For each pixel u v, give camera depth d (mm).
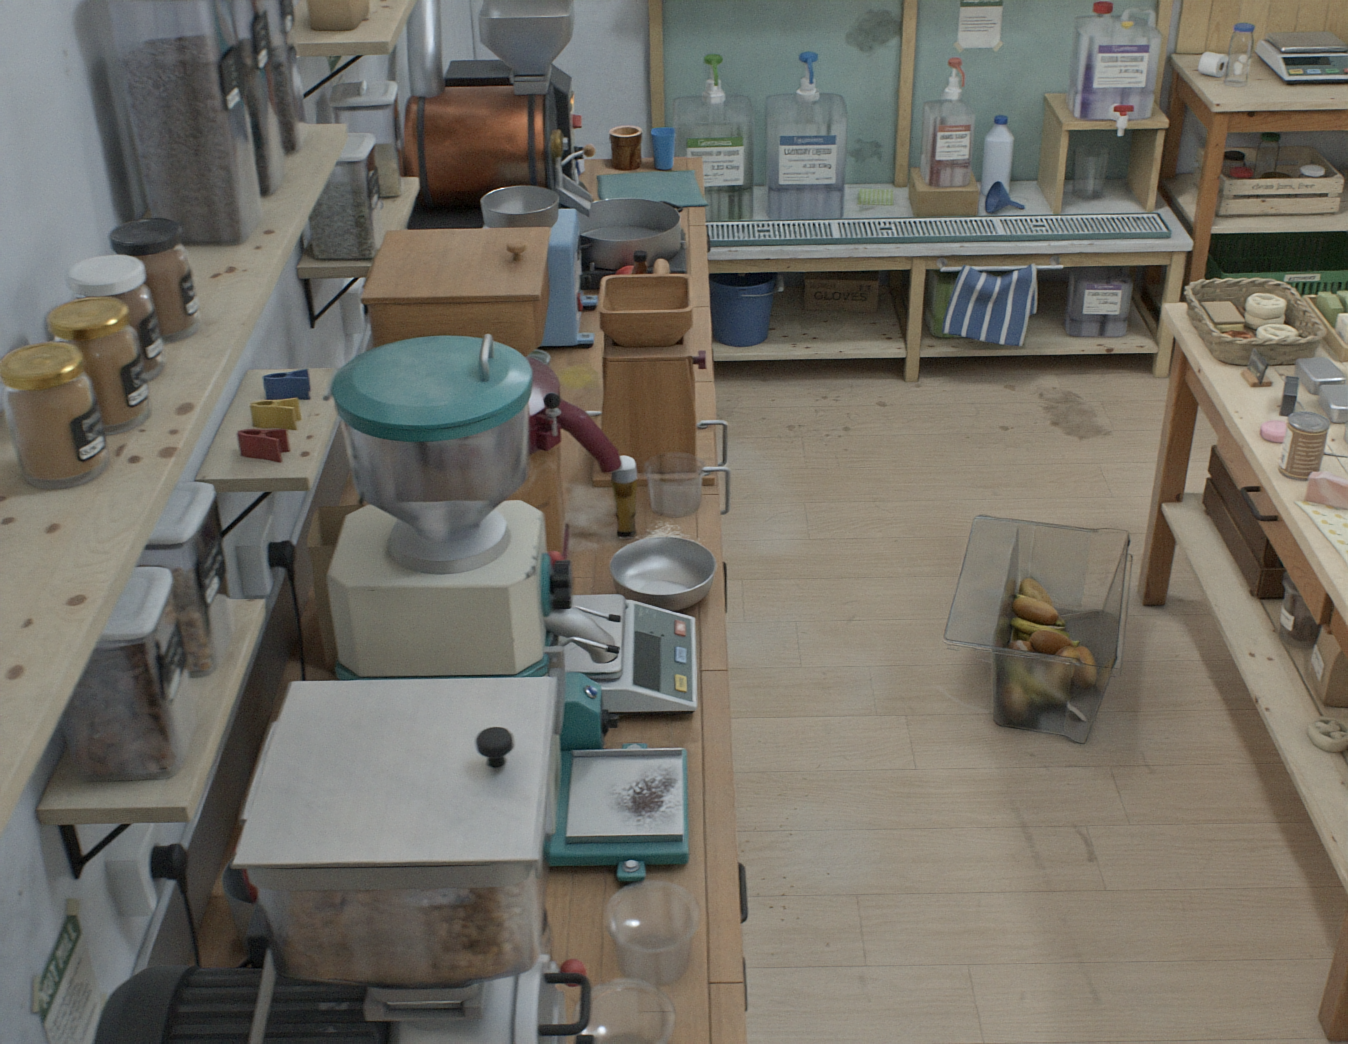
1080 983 3115
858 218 5105
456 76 3823
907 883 3346
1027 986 3111
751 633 4089
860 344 5219
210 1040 1455
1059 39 5173
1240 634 3536
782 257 4978
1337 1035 2977
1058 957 3171
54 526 1377
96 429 1428
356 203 2723
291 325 2725
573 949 2075
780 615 4152
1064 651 3819
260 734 2429
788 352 5180
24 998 1593
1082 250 4970
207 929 2115
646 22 5164
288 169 2103
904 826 3489
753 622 4129
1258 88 4900
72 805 1626
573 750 2325
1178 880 3339
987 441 4889
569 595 2050
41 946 1637
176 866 1856
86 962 1752
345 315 3131
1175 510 3968
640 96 5287
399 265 2530
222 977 1505
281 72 2091
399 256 2560
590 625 2099
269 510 2560
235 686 1802
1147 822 3486
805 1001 3090
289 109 2120
